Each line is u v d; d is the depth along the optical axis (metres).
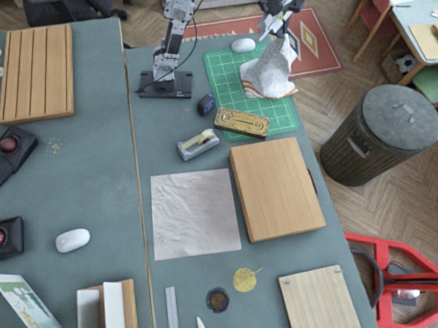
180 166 1.050
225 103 1.156
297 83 2.144
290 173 0.969
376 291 1.481
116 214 0.977
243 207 0.958
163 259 0.924
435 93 1.818
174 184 1.021
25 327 0.843
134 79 1.194
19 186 1.006
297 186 0.952
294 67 2.193
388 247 1.667
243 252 0.939
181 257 0.928
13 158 1.014
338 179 1.818
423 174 1.884
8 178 1.017
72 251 0.927
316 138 1.968
